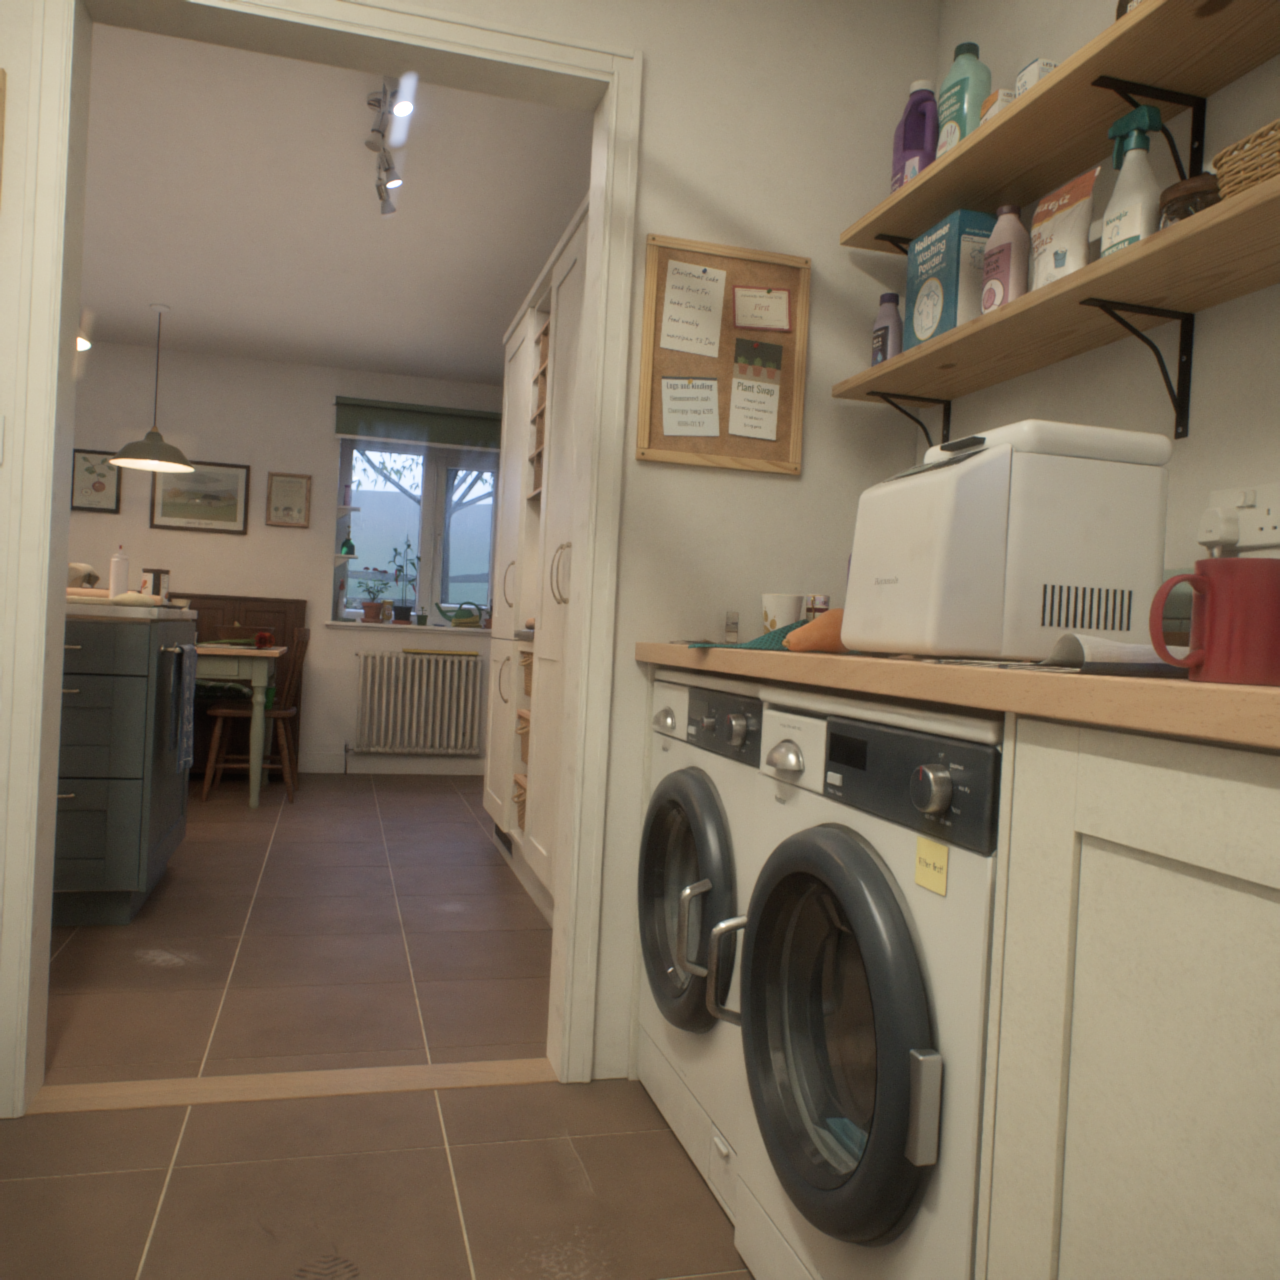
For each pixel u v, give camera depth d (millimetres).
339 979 2769
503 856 4344
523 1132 1980
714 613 2277
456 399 6632
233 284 4912
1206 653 852
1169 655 852
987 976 1038
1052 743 952
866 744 1272
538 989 2770
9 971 1926
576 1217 1701
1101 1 1863
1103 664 934
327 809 5228
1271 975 730
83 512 6093
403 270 4595
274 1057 2259
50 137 1914
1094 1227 884
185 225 4192
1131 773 857
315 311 5277
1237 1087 753
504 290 4798
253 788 5143
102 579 6127
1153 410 1696
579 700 2192
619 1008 2241
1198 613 863
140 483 6169
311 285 4868
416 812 5269
